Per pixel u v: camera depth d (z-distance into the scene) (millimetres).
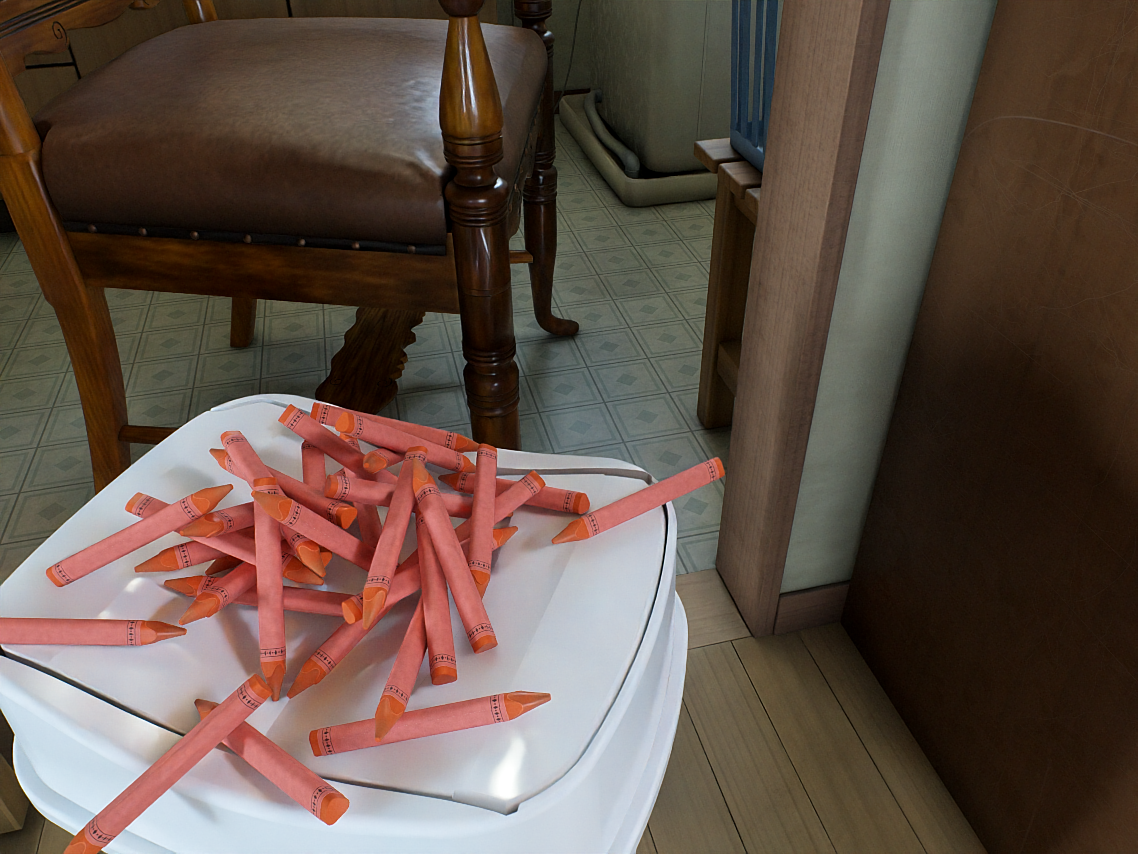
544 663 382
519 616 409
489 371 847
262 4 1638
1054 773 657
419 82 875
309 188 770
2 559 1061
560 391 1333
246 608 433
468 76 686
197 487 481
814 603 934
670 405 1299
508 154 837
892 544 832
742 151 988
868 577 887
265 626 400
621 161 1959
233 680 404
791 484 823
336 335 1475
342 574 461
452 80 690
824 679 905
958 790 787
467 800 334
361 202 766
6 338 1481
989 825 749
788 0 666
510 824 325
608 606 406
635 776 409
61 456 1221
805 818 786
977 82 624
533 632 397
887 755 835
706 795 805
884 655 880
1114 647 580
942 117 642
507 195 755
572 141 2232
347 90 847
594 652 385
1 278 1660
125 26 1606
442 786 340
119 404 987
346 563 467
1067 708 633
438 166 767
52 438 1254
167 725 383
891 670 871
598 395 1323
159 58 936
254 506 409
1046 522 624
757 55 900
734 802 799
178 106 823
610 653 384
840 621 963
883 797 801
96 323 910
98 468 1024
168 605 424
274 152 779
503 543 451
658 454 1207
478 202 739
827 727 860
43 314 1546
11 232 1828
